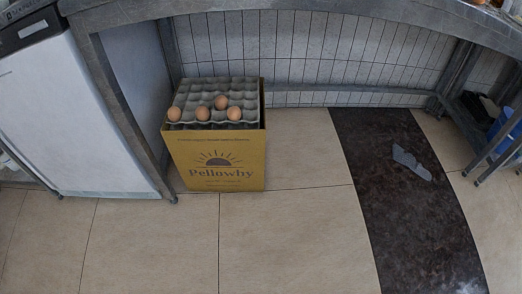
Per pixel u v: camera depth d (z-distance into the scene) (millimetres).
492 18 330
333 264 805
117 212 923
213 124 746
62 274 702
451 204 934
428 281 715
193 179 924
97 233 850
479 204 915
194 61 1075
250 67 1130
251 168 861
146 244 842
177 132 702
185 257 820
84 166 709
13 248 718
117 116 547
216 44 1014
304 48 1057
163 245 845
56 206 910
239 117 697
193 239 869
